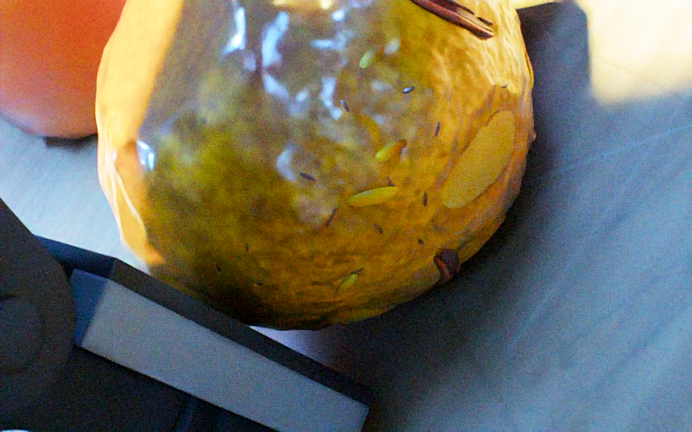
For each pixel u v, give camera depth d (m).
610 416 0.092
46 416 0.080
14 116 0.178
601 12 0.116
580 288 0.101
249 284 0.095
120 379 0.085
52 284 0.073
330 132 0.087
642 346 0.093
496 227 0.101
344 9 0.088
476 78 0.091
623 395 0.092
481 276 0.109
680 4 0.109
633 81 0.109
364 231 0.090
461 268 0.112
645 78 0.108
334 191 0.088
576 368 0.096
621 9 0.115
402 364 0.111
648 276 0.096
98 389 0.083
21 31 0.157
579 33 0.117
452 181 0.092
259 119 0.088
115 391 0.085
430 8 0.089
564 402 0.096
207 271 0.095
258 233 0.091
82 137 0.182
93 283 0.078
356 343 0.116
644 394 0.091
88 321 0.077
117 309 0.079
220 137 0.090
